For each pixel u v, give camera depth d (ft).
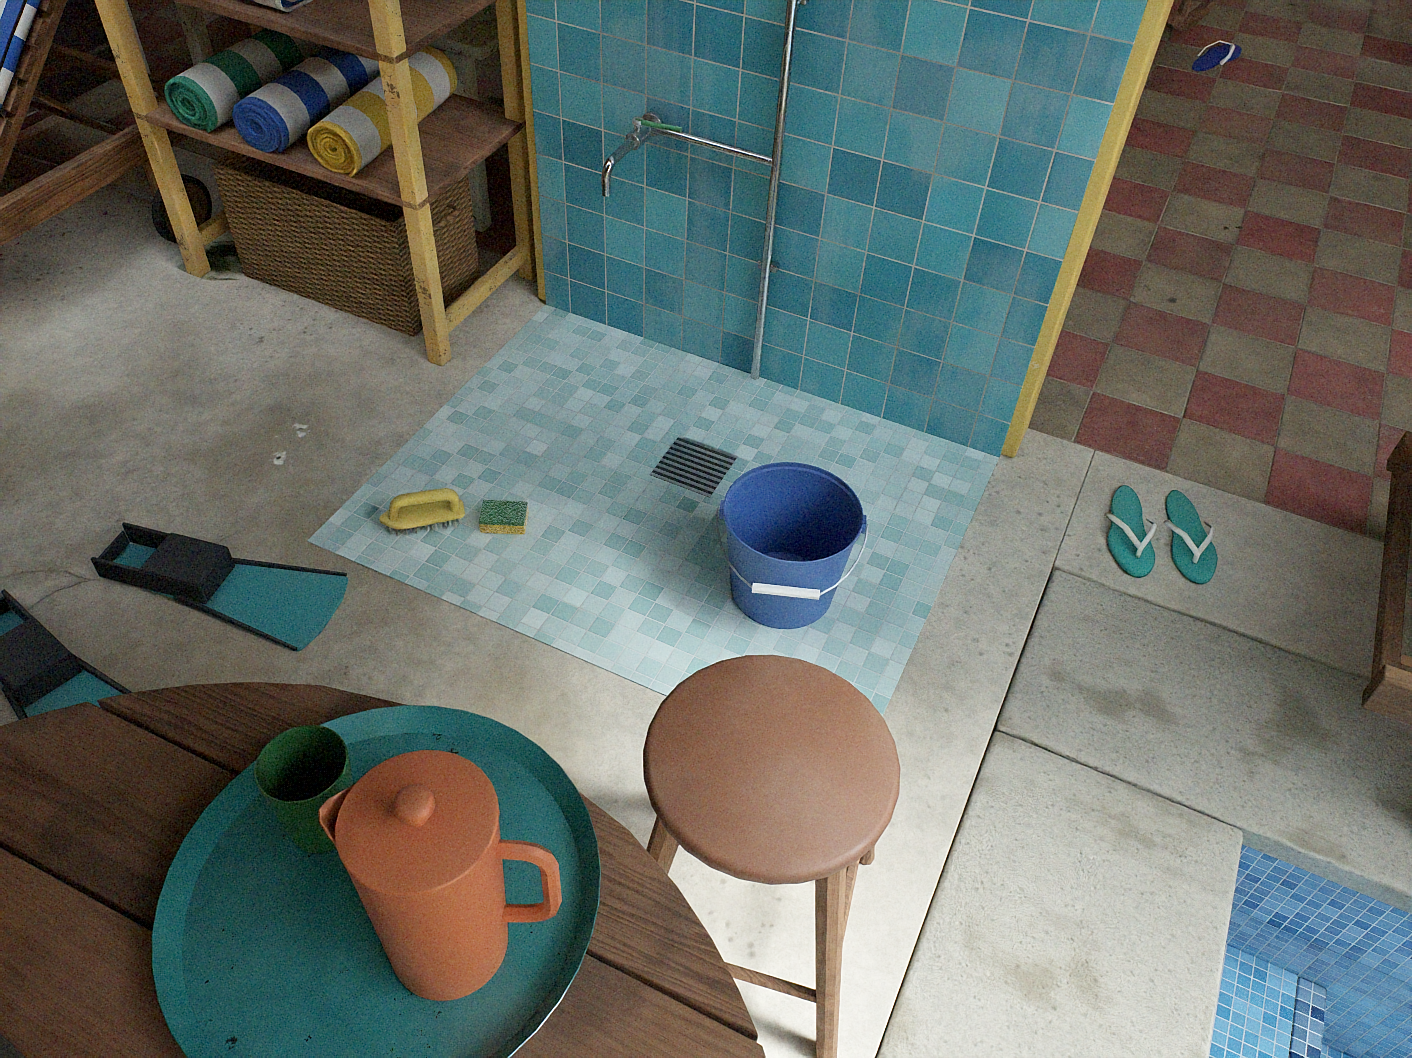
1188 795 6.345
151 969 3.058
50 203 8.379
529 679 6.687
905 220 7.277
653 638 6.914
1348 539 7.753
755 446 8.132
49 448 7.841
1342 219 10.568
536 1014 2.987
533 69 7.795
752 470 6.922
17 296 8.975
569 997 3.047
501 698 6.588
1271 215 10.577
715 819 4.440
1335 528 7.819
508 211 10.126
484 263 9.563
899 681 6.787
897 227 7.334
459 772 2.720
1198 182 10.940
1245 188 10.893
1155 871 6.023
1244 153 11.355
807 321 8.137
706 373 8.672
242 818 3.353
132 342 8.654
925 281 7.499
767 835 4.403
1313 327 9.402
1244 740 6.610
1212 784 6.400
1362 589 7.447
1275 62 12.783
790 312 8.152
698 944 3.158
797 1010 5.448
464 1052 2.933
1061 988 5.579
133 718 3.590
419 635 6.875
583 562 7.311
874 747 4.694
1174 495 7.918
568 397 8.414
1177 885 5.975
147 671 6.623
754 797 4.513
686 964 3.119
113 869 3.244
